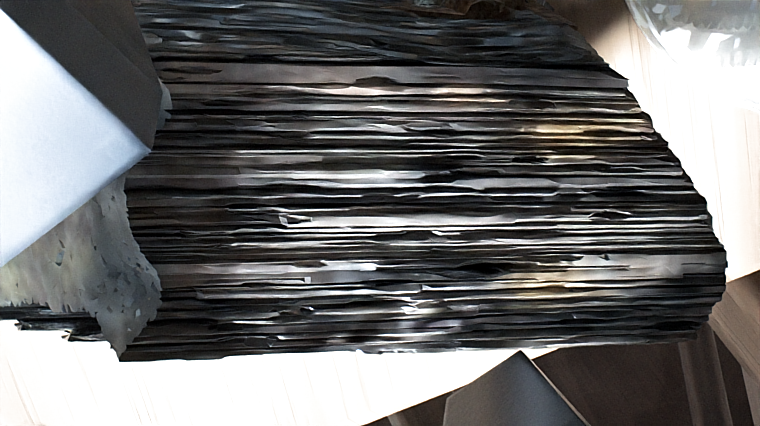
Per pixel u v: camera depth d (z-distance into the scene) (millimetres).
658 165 168
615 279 169
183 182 152
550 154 163
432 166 160
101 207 155
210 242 154
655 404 1154
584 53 164
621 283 169
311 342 159
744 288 383
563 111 163
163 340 154
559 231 166
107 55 95
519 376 188
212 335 156
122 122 91
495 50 163
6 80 90
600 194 167
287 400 225
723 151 228
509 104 161
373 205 159
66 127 91
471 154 161
